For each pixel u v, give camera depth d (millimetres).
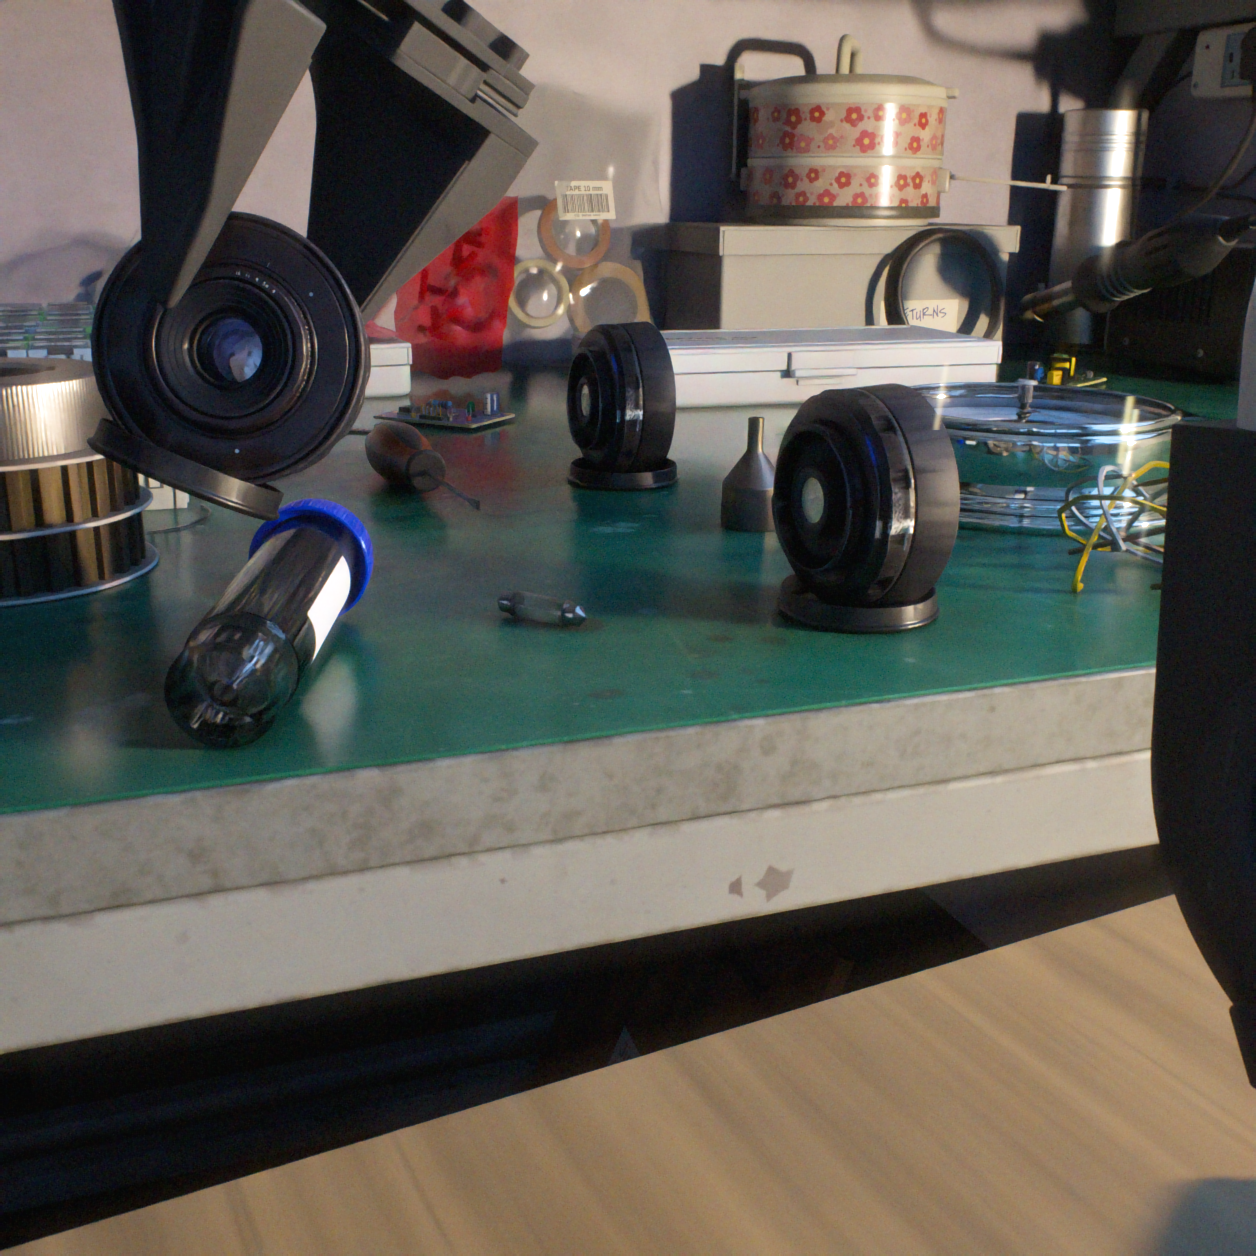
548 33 1033
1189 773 152
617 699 366
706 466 677
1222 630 145
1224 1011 304
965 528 556
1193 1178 252
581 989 1207
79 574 457
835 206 1002
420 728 345
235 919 323
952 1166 255
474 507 529
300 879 328
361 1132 1254
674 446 729
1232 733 136
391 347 882
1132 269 953
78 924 311
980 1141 262
